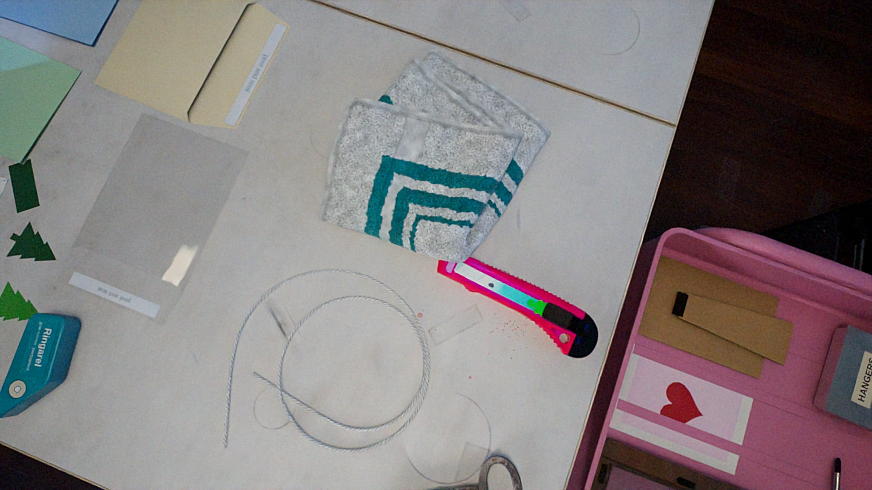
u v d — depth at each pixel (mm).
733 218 1353
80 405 435
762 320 582
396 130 452
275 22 507
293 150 481
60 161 478
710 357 578
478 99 474
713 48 1451
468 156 445
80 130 484
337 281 457
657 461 548
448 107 463
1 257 460
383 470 426
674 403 570
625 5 512
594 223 468
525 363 443
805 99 1422
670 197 1364
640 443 562
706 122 1406
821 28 1466
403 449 429
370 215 444
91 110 488
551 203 471
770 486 554
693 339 582
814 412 568
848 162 1385
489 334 448
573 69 498
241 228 466
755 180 1374
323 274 458
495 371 442
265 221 467
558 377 441
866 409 549
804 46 1454
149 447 428
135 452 428
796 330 587
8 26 505
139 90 488
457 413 435
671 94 493
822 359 580
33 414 433
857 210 961
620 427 565
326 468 426
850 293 526
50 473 1221
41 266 458
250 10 509
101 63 498
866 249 946
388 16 509
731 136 1399
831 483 554
